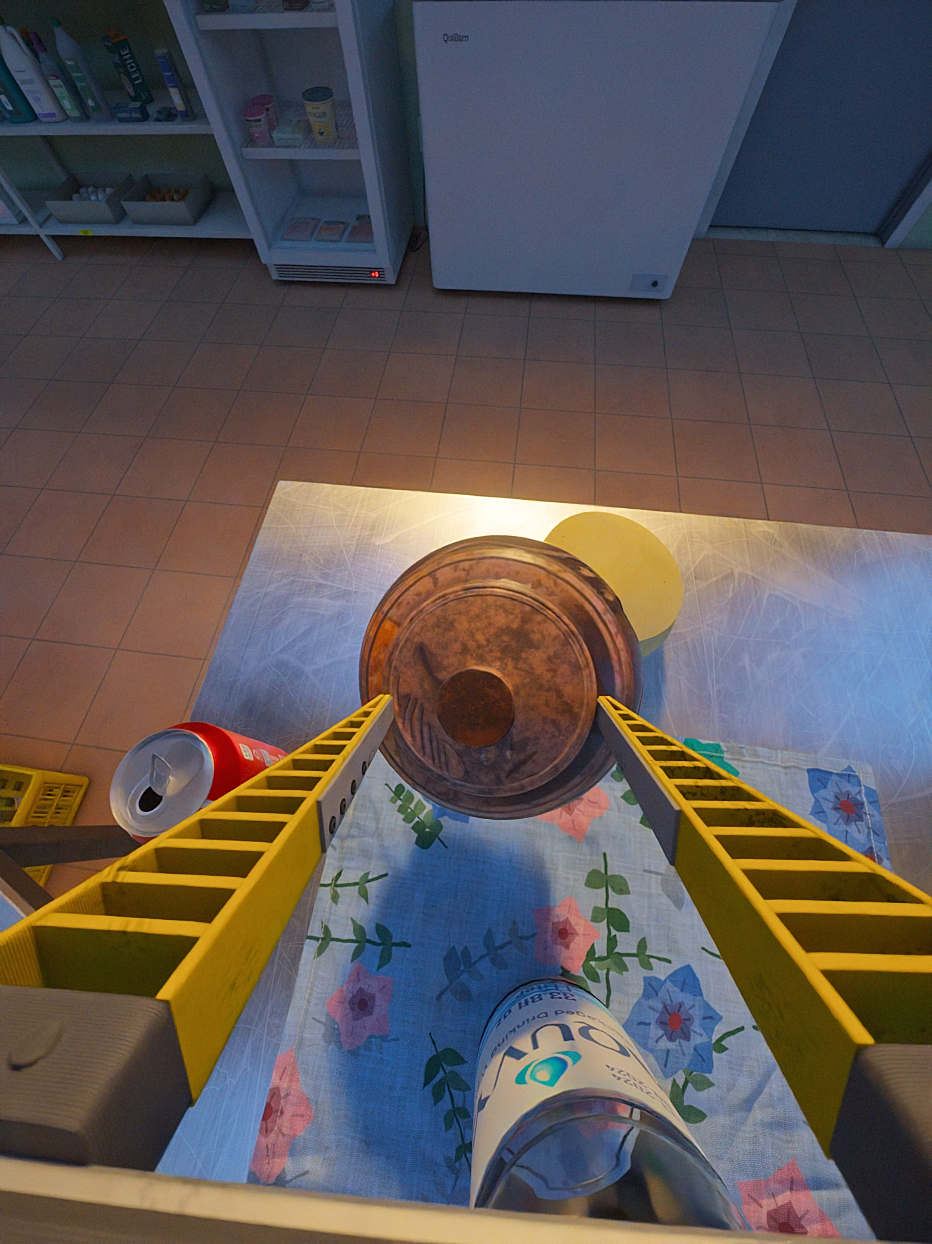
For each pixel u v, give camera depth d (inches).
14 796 46.24
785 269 81.16
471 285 77.67
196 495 62.92
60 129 70.84
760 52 50.61
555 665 6.00
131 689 51.26
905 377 68.66
